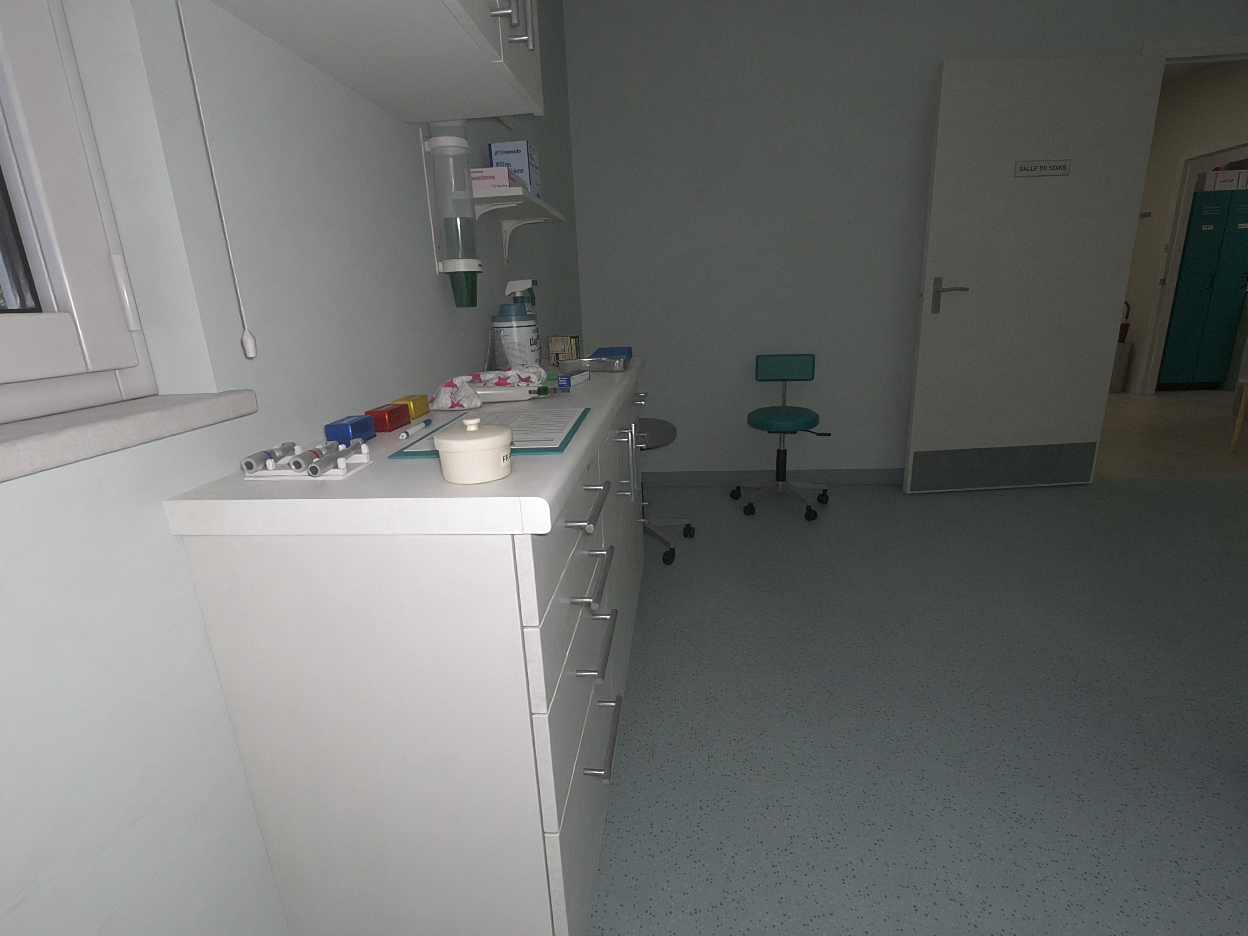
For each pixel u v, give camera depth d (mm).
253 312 778
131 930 590
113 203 664
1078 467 3175
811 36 2822
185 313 692
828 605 2097
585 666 935
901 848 1170
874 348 3188
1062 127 2714
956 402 3050
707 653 1848
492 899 767
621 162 3057
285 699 709
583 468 798
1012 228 2827
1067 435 3124
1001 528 2687
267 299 805
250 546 655
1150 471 3381
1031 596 2092
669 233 3129
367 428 888
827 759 1405
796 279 3131
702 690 1675
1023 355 2997
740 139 2974
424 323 1295
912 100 2854
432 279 1339
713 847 1193
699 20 2849
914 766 1371
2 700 482
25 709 499
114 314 641
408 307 1220
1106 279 2910
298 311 870
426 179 1307
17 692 494
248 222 770
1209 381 5668
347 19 772
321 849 773
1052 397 3064
